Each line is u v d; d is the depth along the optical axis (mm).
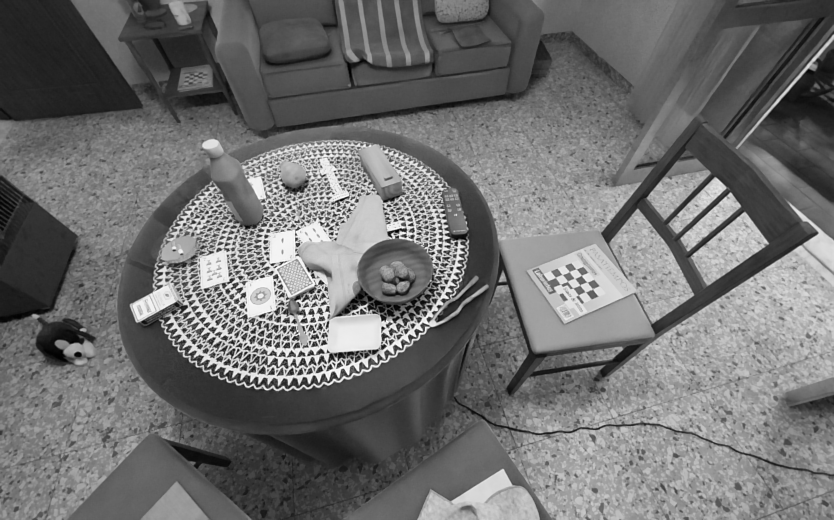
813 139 2364
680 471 1266
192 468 873
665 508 1203
